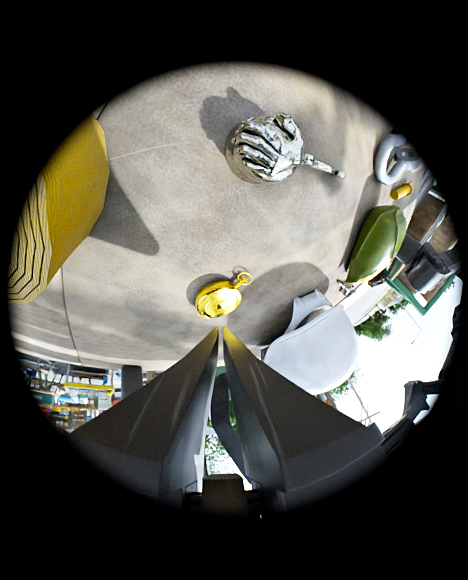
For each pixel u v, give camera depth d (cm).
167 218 7.2
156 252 8.5
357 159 6.9
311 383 16.5
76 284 7.0
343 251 16.9
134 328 13.3
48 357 10.1
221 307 13.4
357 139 5.4
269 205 8.8
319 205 9.9
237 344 6.2
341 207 10.7
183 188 6.3
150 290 10.6
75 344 11.1
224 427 19.6
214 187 6.9
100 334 11.8
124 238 6.9
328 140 5.6
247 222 9.4
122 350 15.7
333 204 10.2
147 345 16.8
